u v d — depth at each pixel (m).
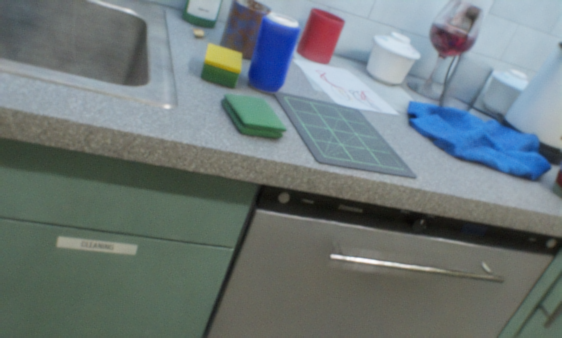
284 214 0.838
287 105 0.923
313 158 0.784
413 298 1.005
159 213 0.791
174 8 1.204
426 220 0.907
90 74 1.115
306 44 1.201
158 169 0.752
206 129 0.747
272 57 0.906
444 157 0.974
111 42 1.096
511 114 1.207
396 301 0.999
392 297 0.991
